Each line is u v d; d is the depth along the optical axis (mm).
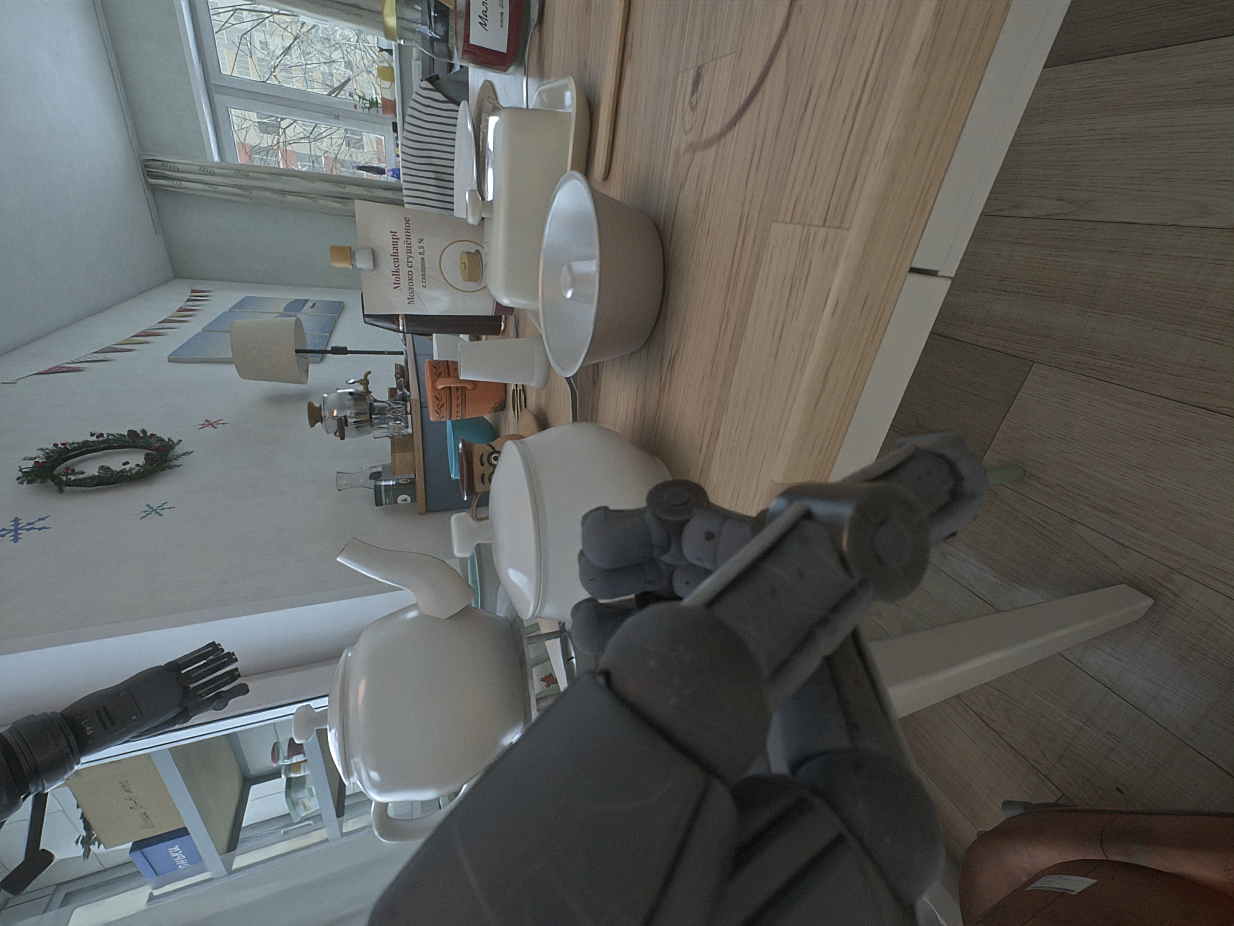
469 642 302
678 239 220
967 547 817
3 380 2056
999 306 751
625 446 223
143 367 2366
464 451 429
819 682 58
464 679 286
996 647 476
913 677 421
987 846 576
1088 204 648
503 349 421
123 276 3333
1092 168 642
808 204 150
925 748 909
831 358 152
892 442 932
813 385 155
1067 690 702
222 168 3787
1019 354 731
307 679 1219
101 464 1616
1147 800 631
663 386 241
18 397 1944
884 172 128
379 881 887
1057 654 711
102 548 1285
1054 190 680
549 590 202
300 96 4001
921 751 917
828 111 141
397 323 553
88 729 422
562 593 204
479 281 513
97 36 3219
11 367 2177
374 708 269
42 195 2617
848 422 170
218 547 1344
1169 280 584
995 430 767
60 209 2750
